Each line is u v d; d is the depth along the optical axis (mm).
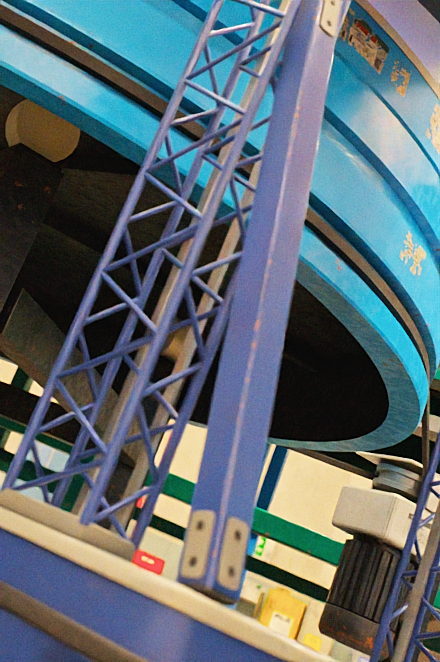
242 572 693
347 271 1284
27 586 768
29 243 1384
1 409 2353
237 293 798
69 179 1929
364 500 2424
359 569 2348
